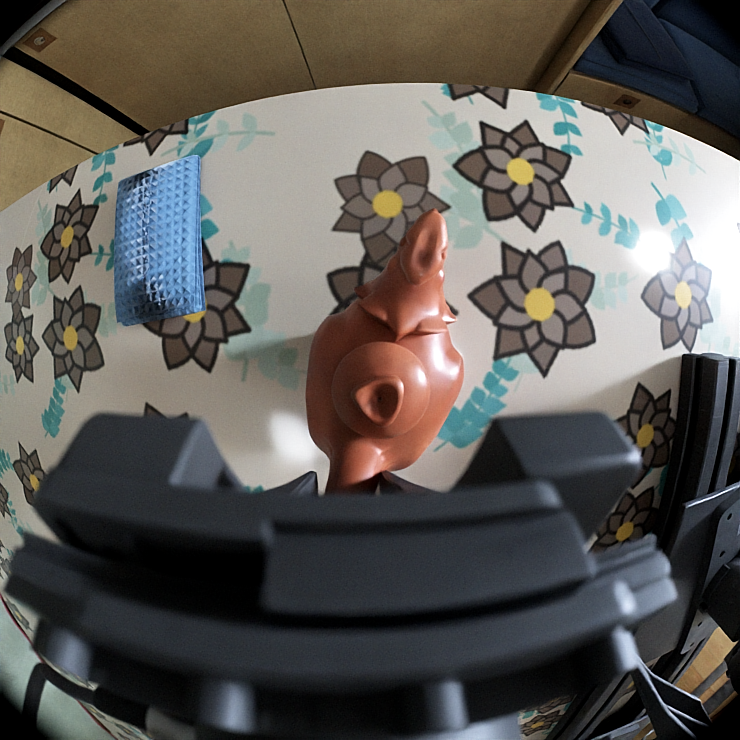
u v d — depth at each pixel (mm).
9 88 294
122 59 480
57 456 234
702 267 185
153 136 194
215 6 418
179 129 193
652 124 172
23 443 237
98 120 655
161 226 187
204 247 204
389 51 671
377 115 187
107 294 211
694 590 173
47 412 228
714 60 449
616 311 195
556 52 584
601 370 201
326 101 187
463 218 194
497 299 199
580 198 187
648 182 180
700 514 164
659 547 200
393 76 790
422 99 184
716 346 192
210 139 193
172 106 769
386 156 191
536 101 179
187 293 192
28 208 205
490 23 525
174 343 213
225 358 212
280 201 198
